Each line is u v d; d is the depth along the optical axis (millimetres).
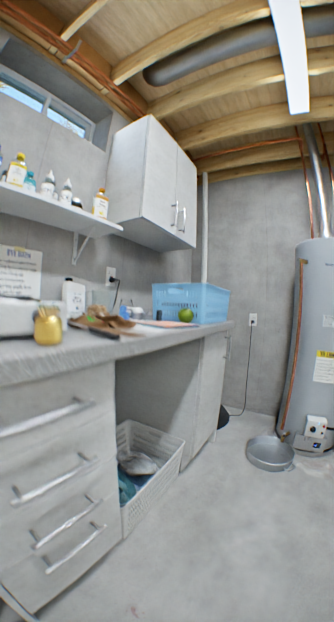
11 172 517
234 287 1858
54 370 298
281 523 618
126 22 522
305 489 790
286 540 526
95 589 358
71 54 552
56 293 907
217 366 1157
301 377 1161
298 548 473
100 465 433
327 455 1023
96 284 1107
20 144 631
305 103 762
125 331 556
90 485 403
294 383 1213
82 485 383
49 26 427
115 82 818
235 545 549
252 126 1135
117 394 1272
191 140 1418
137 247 1370
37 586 229
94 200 915
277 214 1598
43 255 830
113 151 1032
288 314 1598
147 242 1342
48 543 285
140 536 608
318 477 854
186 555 522
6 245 685
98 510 421
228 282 1888
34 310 372
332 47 443
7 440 257
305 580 332
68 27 436
